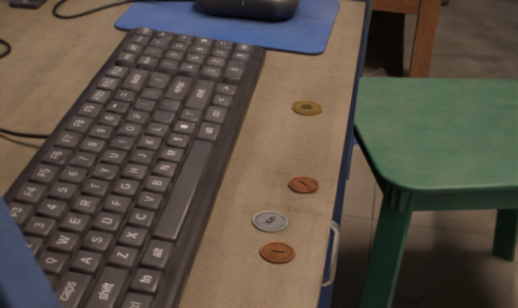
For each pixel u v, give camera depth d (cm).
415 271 180.4
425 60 249.3
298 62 85.0
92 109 67.9
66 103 74.0
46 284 21.4
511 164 133.2
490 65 280.6
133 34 83.4
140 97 71.0
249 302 52.5
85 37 87.0
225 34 89.1
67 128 65.0
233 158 67.7
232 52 82.3
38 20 90.2
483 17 320.6
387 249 131.6
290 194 63.6
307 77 82.0
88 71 80.0
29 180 58.4
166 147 64.1
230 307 52.0
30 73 78.8
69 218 54.9
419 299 172.4
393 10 244.3
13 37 85.9
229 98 72.4
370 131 139.9
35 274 21.0
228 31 89.8
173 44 80.9
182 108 71.2
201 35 88.4
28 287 20.6
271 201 62.6
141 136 66.3
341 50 88.4
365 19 103.0
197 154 63.8
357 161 219.7
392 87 155.6
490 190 127.8
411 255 185.3
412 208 127.6
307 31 91.3
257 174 65.8
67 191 57.6
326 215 61.4
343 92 79.6
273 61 84.8
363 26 103.4
